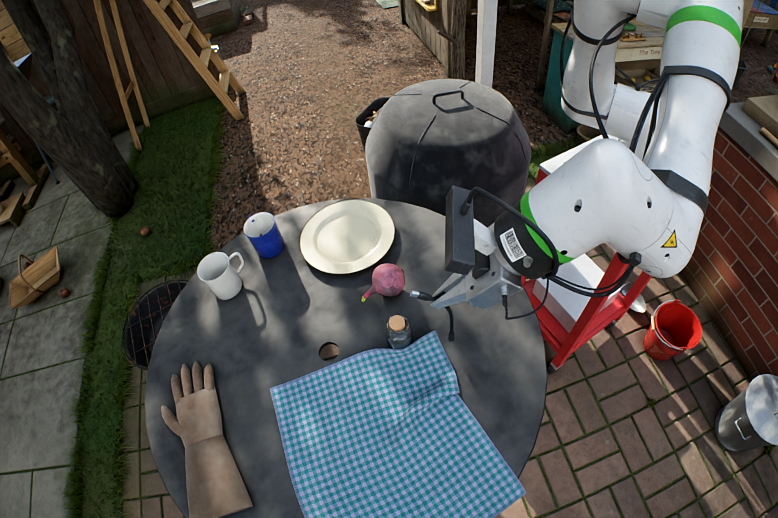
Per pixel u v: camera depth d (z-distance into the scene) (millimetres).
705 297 1674
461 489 639
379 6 4306
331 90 3097
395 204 1055
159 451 700
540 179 1098
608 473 1331
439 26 2917
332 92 3075
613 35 637
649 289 1793
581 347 1657
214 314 892
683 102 451
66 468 1423
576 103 874
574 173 405
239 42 4056
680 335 1567
